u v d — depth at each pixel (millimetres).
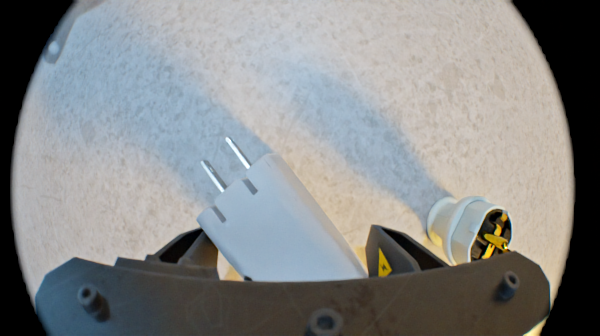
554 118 140
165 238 162
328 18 145
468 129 148
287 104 152
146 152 158
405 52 145
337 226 157
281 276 91
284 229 89
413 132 150
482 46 140
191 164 157
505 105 144
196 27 149
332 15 145
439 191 153
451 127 149
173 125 155
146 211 161
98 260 168
